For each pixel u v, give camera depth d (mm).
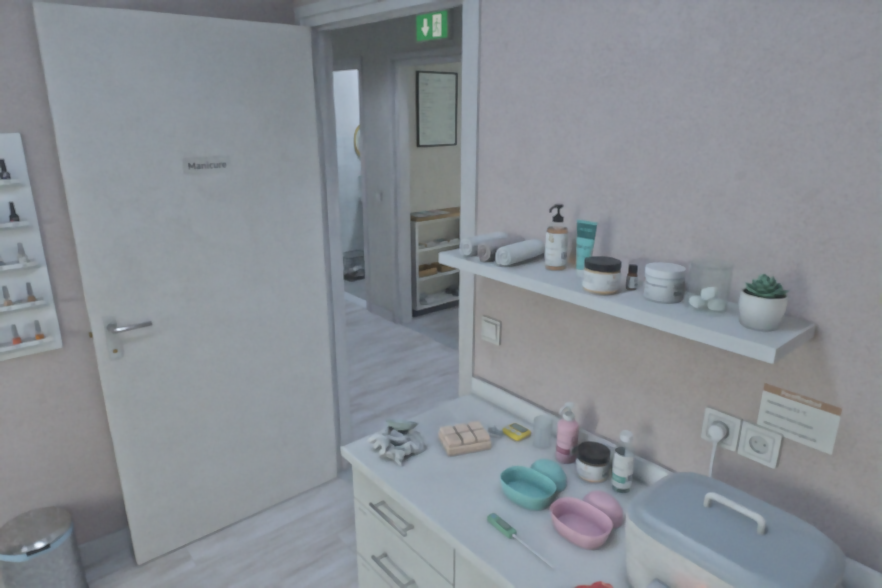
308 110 2410
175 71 2052
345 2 2120
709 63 1207
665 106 1296
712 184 1251
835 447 1163
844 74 1033
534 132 1591
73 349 2183
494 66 1654
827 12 1034
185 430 2378
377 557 1624
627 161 1394
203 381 2381
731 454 1335
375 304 5283
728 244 1249
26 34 1880
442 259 1680
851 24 1011
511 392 1862
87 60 1875
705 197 1268
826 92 1059
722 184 1235
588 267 1311
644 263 1412
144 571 2358
